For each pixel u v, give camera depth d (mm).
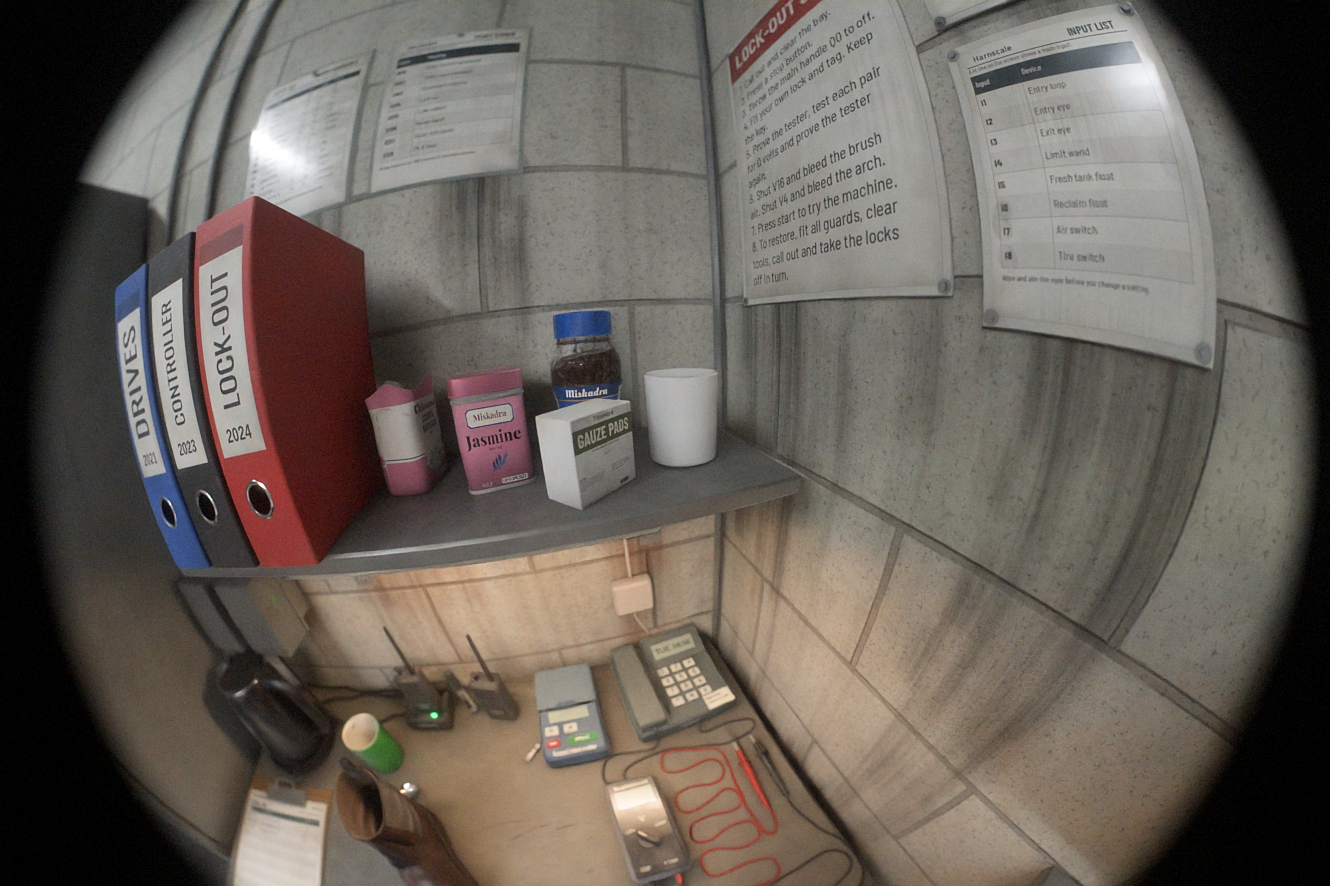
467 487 330
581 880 216
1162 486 63
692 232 470
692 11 337
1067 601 116
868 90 180
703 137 429
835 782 326
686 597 654
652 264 465
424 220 340
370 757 278
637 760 417
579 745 412
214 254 90
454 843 225
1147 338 66
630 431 329
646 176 424
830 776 338
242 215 94
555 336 349
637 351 494
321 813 161
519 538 250
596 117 372
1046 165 89
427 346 390
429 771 332
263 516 152
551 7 273
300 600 362
